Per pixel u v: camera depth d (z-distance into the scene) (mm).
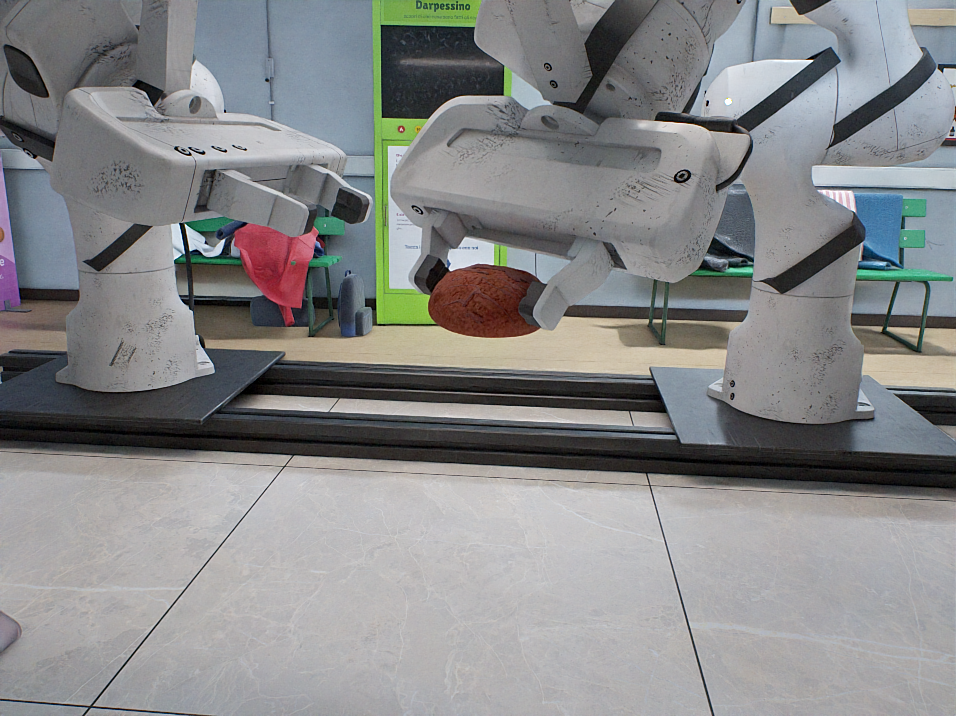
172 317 1011
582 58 436
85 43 437
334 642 588
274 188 494
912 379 4183
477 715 516
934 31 4889
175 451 929
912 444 861
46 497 808
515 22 424
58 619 608
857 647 593
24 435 946
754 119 859
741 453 876
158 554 704
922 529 775
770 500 831
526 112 473
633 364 4363
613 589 663
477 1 4654
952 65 4891
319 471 882
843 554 725
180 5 458
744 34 4962
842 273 891
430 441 905
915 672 566
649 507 811
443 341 4769
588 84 453
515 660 571
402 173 497
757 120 858
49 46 416
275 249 4709
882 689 548
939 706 532
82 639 585
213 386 1011
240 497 816
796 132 855
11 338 4658
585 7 442
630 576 683
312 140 543
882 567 704
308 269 4740
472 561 702
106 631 595
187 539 731
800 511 808
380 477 869
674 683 550
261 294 5356
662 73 441
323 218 5027
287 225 427
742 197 4942
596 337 4930
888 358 4578
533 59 436
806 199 870
